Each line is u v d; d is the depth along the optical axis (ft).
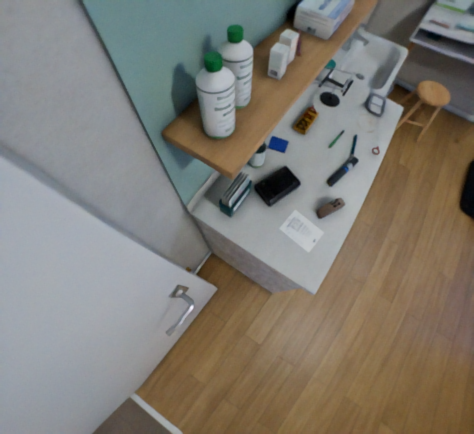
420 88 5.681
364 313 5.125
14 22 0.685
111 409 3.111
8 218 0.422
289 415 4.392
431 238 5.725
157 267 1.361
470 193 6.102
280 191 2.918
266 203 3.006
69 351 0.968
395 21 6.349
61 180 1.163
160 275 1.488
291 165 3.215
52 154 1.034
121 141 1.416
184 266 4.390
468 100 6.803
